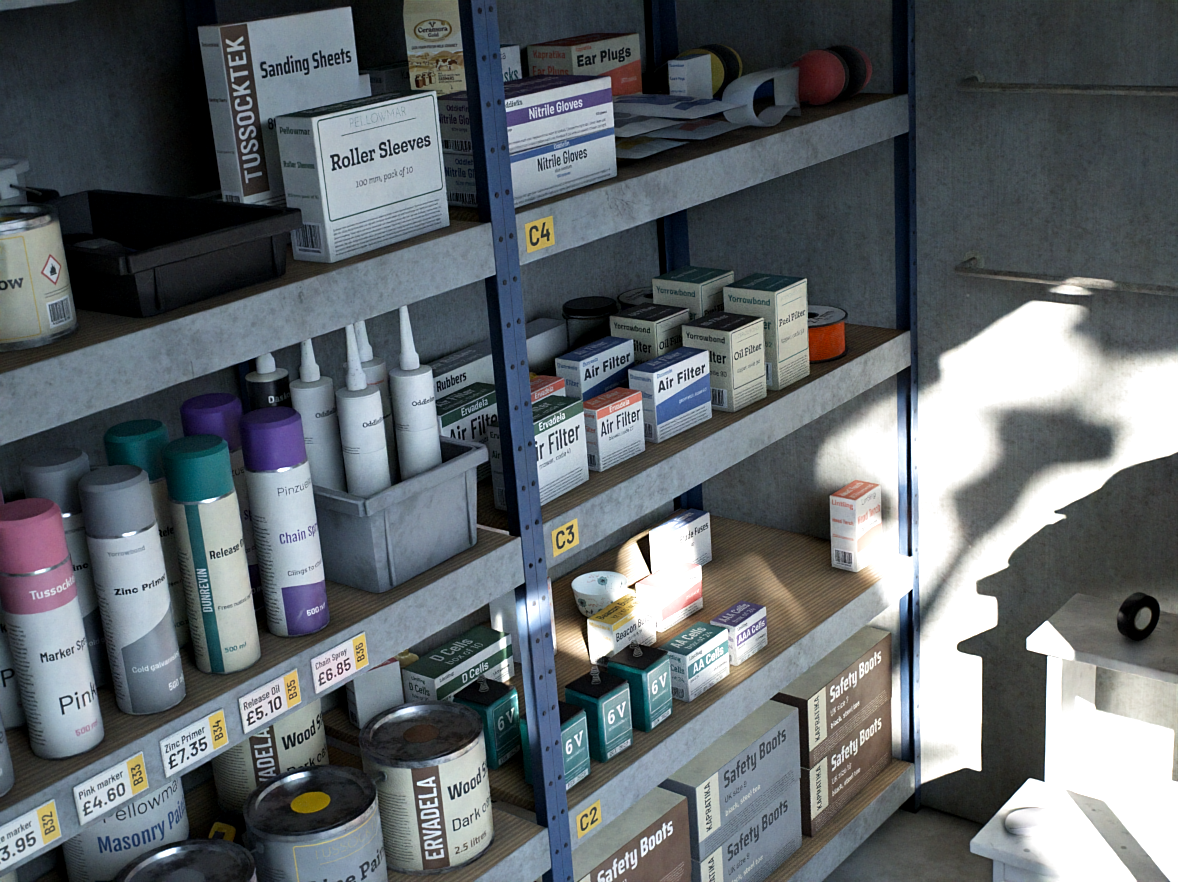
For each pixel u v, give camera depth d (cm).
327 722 240.7
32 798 147.5
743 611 250.8
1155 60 232.7
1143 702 264.5
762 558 285.2
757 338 236.6
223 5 212.2
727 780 250.3
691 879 249.8
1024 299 256.1
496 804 243.3
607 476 214.3
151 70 205.1
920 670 289.7
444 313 253.5
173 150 209.4
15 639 150.0
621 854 230.4
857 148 245.6
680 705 237.8
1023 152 248.9
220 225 171.9
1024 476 265.5
